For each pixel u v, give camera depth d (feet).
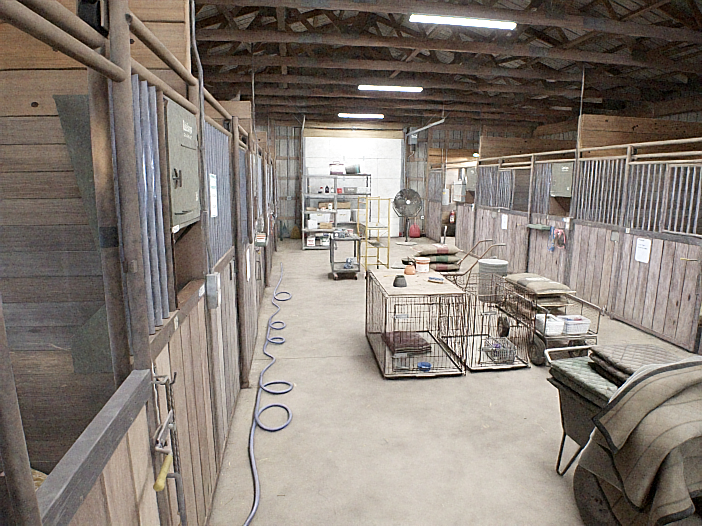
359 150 43.515
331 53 22.397
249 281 13.740
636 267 17.153
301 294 22.514
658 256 16.009
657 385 6.131
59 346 7.689
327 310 19.781
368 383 12.655
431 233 43.606
